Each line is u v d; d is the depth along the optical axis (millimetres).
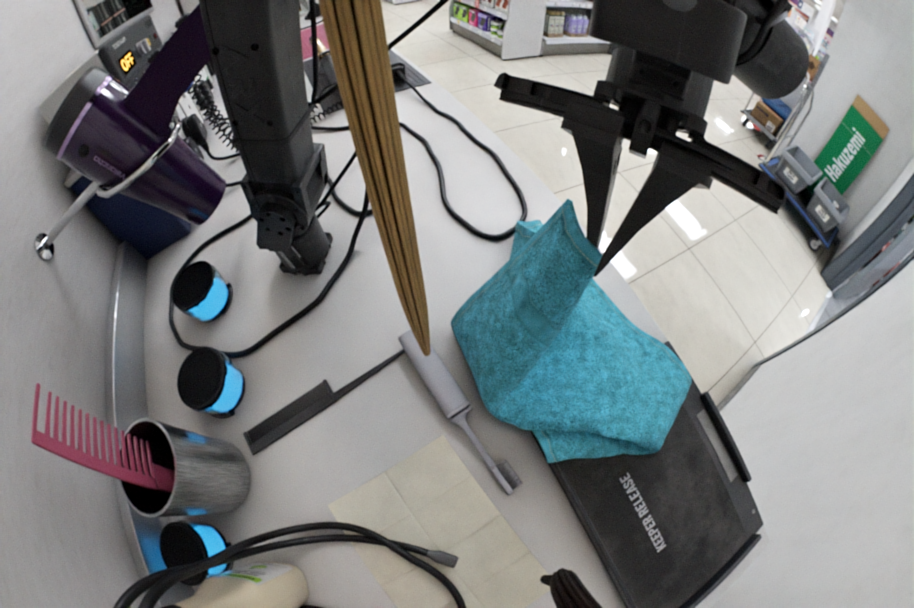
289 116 202
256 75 158
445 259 377
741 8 77
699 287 1367
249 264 387
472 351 275
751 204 1647
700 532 224
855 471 196
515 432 292
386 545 237
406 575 235
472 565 238
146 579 91
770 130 1886
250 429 293
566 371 292
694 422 277
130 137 174
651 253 1458
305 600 212
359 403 308
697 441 267
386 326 343
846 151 1073
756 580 214
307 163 262
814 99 1160
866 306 497
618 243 167
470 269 371
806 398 521
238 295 367
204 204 274
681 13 52
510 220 401
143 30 246
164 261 401
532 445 286
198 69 179
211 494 209
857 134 905
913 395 141
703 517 231
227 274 382
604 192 158
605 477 262
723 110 2262
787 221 1594
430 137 483
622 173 1717
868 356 351
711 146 128
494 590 226
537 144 1827
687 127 114
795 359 792
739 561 189
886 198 791
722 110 2259
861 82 643
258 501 263
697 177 118
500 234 383
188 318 355
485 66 2354
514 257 242
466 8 2383
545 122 1941
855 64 605
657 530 233
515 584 228
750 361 1182
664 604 195
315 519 258
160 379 318
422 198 422
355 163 461
